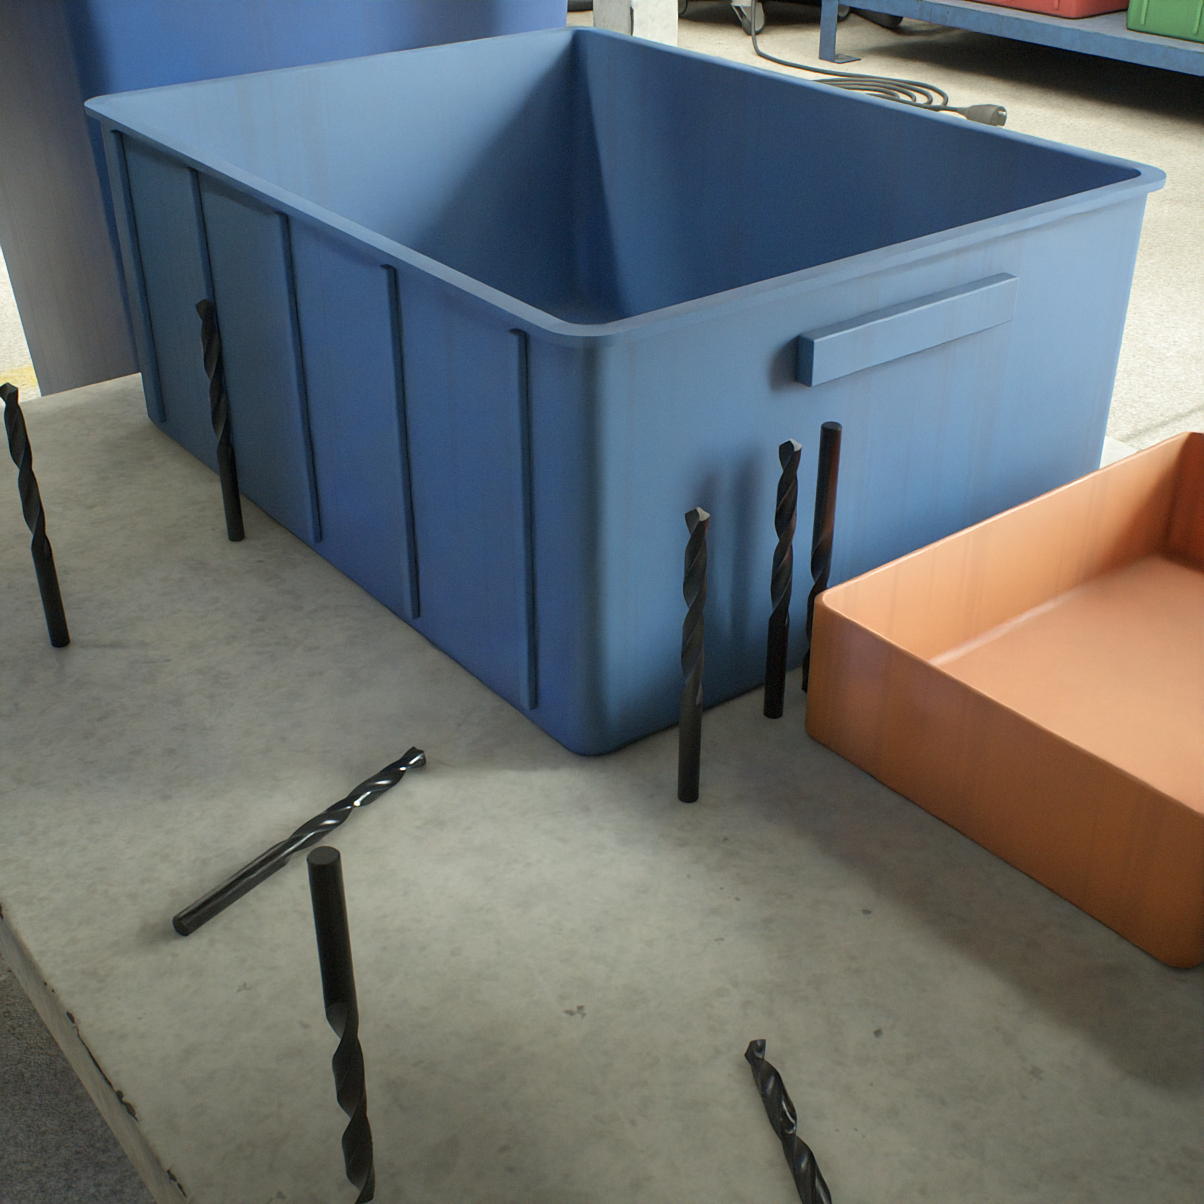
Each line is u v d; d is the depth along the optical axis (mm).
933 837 547
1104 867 497
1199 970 490
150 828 553
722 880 528
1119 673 630
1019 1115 441
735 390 546
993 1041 465
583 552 539
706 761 585
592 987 485
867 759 572
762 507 581
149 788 573
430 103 879
